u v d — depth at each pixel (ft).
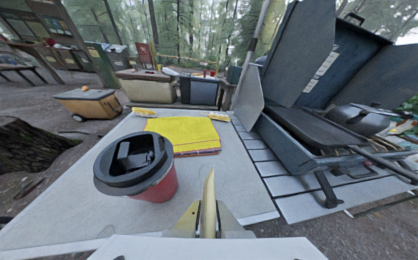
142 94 3.992
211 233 0.242
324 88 1.425
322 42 0.589
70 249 0.369
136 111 1.179
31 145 2.485
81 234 0.408
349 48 1.078
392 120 1.400
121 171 0.307
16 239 0.366
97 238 0.407
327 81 1.348
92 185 0.567
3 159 2.165
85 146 3.426
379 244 2.223
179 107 4.403
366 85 1.216
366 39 1.031
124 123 1.094
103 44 12.171
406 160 1.223
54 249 0.362
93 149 0.764
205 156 0.873
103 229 0.431
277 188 0.704
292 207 0.609
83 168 0.637
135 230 0.446
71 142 3.305
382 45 1.093
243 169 0.811
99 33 37.299
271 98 1.030
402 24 32.069
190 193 0.615
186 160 0.814
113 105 4.859
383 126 0.892
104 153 0.288
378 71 1.126
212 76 4.395
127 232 0.436
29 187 2.183
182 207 0.549
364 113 0.884
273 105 1.289
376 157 0.579
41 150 2.654
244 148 1.019
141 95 4.017
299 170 0.717
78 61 11.964
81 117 4.311
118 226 0.447
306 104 1.603
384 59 1.084
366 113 0.931
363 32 0.955
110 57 11.986
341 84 1.411
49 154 2.803
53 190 0.515
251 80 1.128
